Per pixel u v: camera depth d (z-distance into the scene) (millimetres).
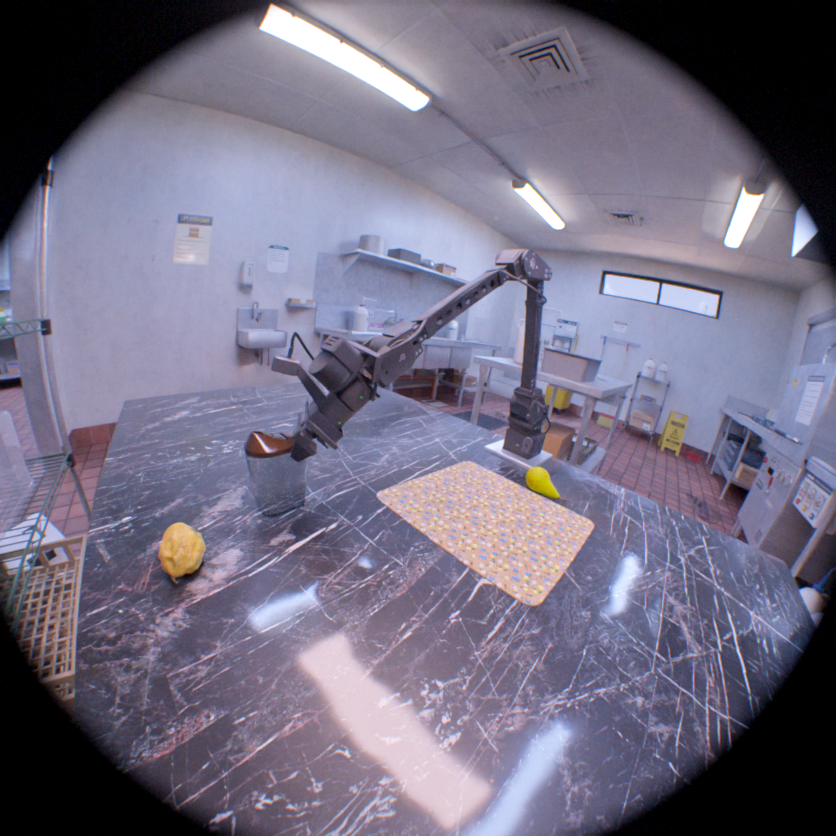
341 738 194
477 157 2231
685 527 582
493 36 842
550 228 3657
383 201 2865
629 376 4188
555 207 2938
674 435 3500
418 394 4348
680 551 493
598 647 303
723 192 1381
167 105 1178
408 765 177
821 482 732
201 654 237
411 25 830
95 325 1521
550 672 275
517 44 858
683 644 284
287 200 2213
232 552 393
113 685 164
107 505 396
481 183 2772
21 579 434
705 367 3286
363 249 2731
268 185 2038
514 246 4809
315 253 2619
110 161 1125
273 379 2802
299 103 1522
